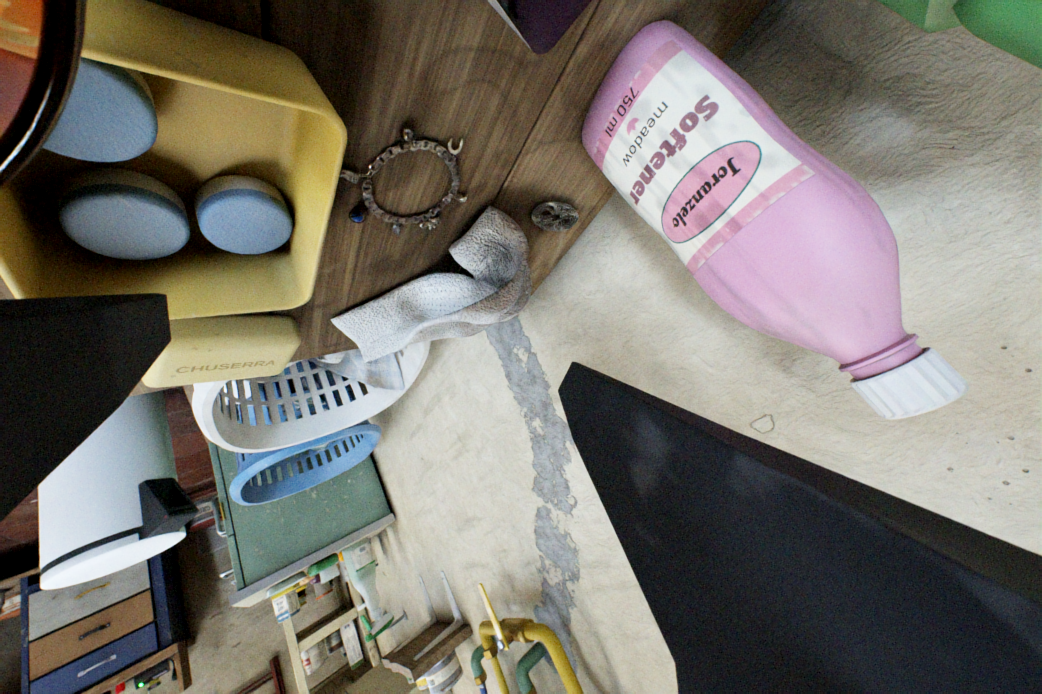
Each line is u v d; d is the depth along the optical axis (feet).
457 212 0.946
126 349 0.187
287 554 3.487
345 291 0.999
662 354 1.279
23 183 0.472
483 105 0.720
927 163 0.753
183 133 0.517
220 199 0.564
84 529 3.348
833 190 0.569
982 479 0.771
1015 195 0.680
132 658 6.149
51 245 0.540
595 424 0.266
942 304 0.771
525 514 2.107
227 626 8.095
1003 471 0.747
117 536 3.412
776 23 0.894
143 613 6.466
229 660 7.839
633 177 0.802
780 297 0.631
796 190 0.590
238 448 2.042
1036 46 0.412
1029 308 0.690
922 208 0.768
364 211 0.801
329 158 0.512
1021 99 0.658
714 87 0.659
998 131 0.682
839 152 0.849
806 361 0.967
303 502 3.768
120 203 0.498
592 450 0.266
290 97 0.415
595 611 1.789
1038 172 0.657
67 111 0.399
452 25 0.576
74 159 0.485
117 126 0.429
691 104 0.677
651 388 1.336
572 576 1.878
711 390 1.171
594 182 1.125
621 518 0.237
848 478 0.173
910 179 0.774
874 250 0.551
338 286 0.968
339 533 3.760
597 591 1.752
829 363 0.931
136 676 6.234
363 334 1.156
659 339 1.277
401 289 1.088
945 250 0.755
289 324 0.937
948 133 0.726
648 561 0.216
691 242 0.737
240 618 8.249
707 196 0.684
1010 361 0.717
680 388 1.250
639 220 1.257
